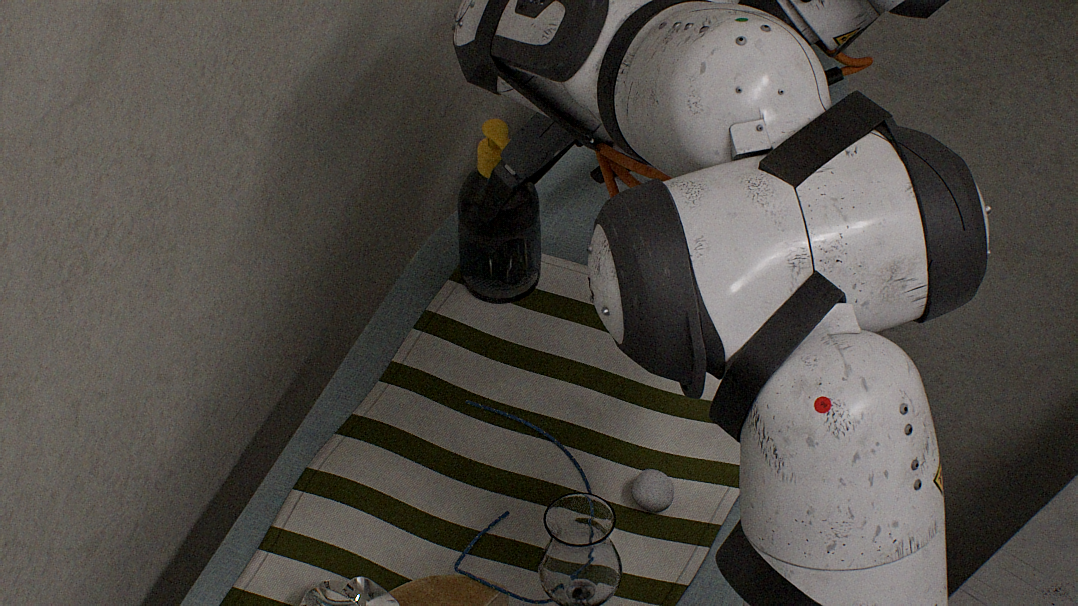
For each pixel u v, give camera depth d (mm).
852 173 1576
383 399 2241
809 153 1584
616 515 2151
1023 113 2626
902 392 1532
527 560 2121
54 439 2045
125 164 2034
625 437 2208
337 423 2225
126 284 2087
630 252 1558
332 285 2462
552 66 1779
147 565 2255
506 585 2104
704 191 1572
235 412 2338
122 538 2197
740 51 1617
